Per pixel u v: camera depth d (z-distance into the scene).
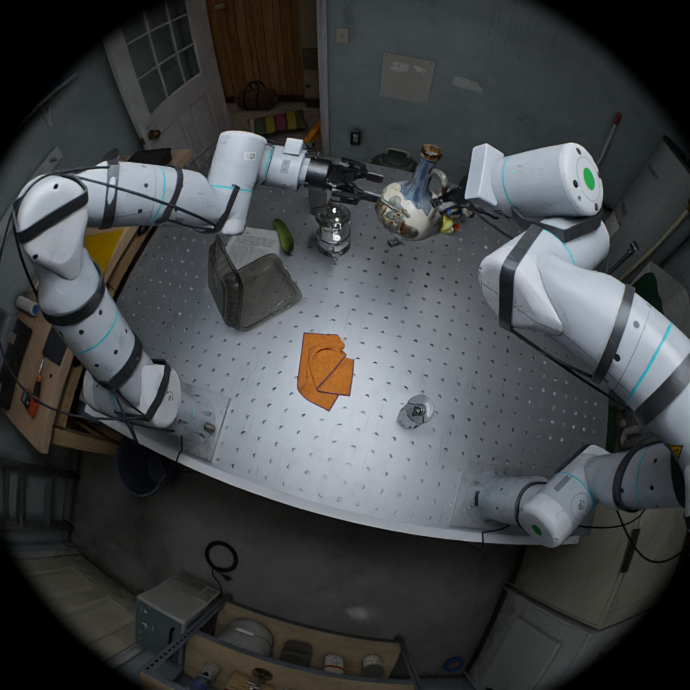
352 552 1.467
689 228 0.913
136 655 0.666
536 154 0.313
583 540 0.942
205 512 1.508
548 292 0.301
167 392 0.536
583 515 0.425
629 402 0.240
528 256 0.317
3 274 0.778
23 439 1.027
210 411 0.884
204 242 1.136
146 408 0.486
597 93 0.943
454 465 0.875
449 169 2.008
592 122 1.157
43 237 0.211
